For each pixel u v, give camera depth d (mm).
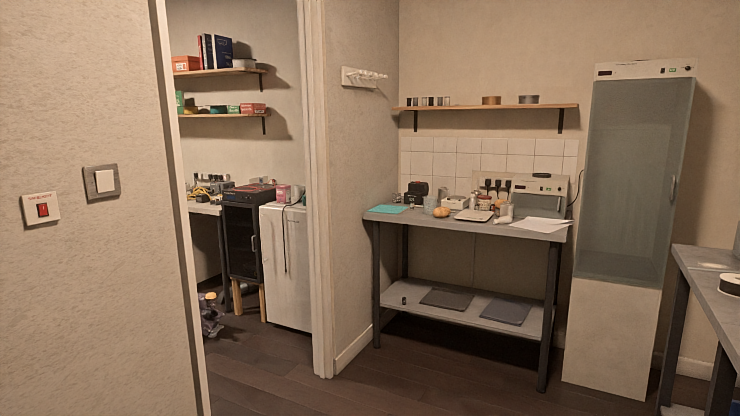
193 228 3410
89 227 1093
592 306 2109
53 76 988
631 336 2055
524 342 2642
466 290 2695
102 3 1069
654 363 2352
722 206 2078
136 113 1176
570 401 2098
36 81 959
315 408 2067
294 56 3032
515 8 2316
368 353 2538
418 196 2570
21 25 924
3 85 906
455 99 2568
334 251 2200
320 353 2272
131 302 1217
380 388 2213
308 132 2026
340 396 2153
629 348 2071
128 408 1241
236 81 3325
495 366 2395
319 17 1889
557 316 2557
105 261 1139
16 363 977
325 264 2145
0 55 897
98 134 1091
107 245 1139
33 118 961
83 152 1063
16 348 974
